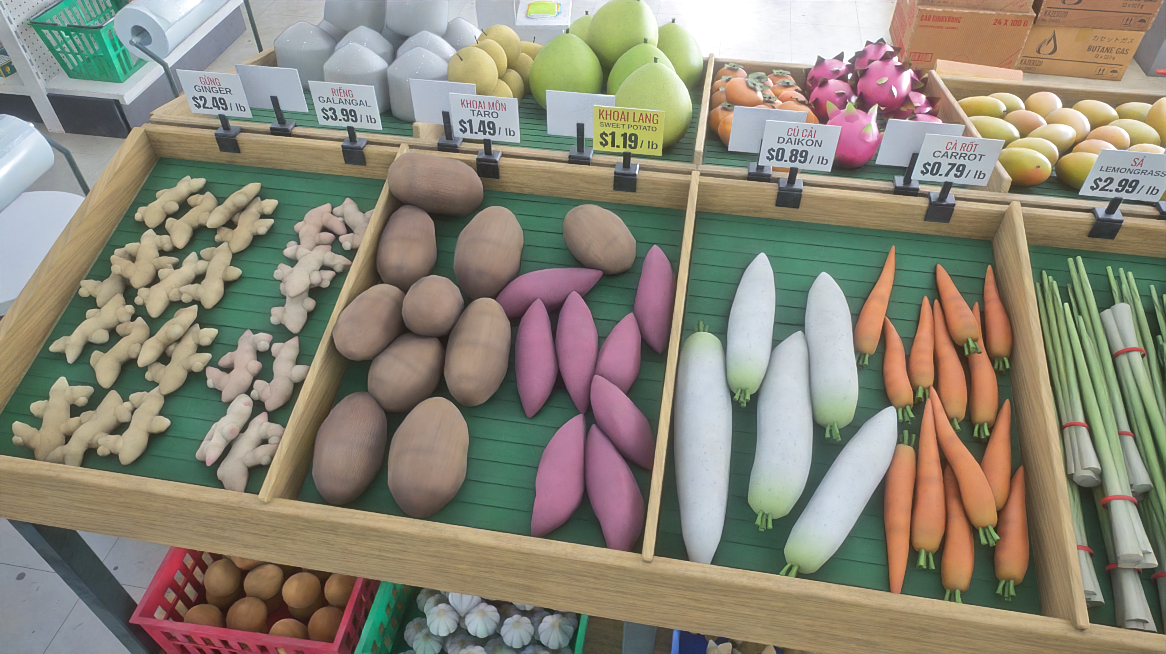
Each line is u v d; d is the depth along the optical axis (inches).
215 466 42.17
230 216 50.68
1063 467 37.27
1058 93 66.16
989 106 61.66
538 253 49.08
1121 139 56.59
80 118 118.15
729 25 145.32
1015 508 38.28
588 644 60.31
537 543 36.73
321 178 53.19
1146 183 44.42
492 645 56.77
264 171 53.75
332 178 53.15
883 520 39.19
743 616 37.23
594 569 36.58
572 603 39.28
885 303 44.83
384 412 43.52
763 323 42.79
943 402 41.43
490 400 43.67
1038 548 37.79
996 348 43.05
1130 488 38.14
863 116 53.77
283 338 46.41
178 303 48.09
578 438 40.14
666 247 48.94
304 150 52.44
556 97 48.42
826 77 64.14
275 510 38.04
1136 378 40.53
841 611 35.40
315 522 38.05
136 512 40.57
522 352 42.90
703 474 38.20
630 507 38.01
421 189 47.21
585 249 46.19
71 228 48.78
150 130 53.54
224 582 59.16
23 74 114.20
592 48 63.54
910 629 35.45
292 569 63.58
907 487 38.73
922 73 64.09
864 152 53.33
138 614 55.11
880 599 34.76
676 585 36.31
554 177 50.52
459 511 40.30
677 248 48.86
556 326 46.12
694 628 38.90
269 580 59.15
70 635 66.22
